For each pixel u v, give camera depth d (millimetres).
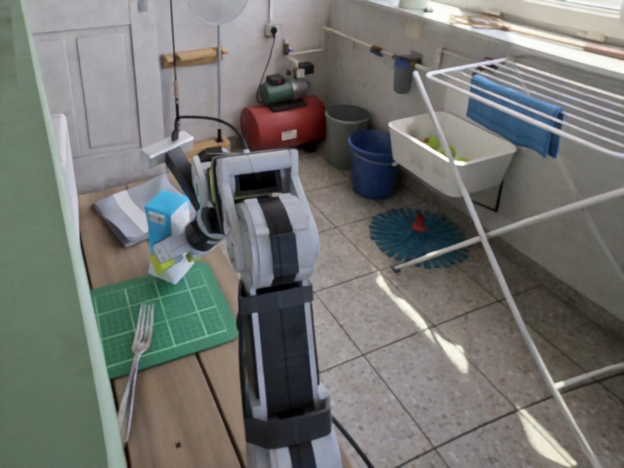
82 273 148
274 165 506
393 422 1492
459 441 1455
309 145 2964
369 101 2802
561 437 1495
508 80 1976
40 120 241
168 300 838
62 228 164
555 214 1367
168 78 2747
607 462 1467
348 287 1976
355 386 1592
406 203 2484
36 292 139
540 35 1805
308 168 2801
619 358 1725
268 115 2808
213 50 2773
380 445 1436
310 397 484
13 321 130
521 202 2008
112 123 2526
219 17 2747
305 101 2900
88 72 2401
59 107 2414
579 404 1578
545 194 1908
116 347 755
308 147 2960
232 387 695
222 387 695
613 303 1774
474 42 2095
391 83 2609
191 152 2833
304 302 482
